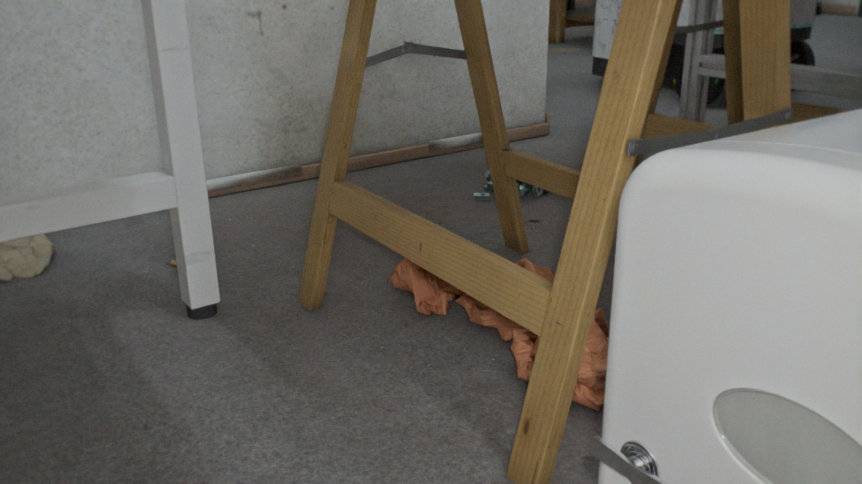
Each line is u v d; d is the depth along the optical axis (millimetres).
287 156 1833
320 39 1794
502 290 856
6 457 881
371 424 930
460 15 1244
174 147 1092
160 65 1050
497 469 849
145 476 846
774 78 825
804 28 2595
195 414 955
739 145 457
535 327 812
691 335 469
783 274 409
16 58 1472
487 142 1345
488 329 1150
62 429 930
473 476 839
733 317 441
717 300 448
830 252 385
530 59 2147
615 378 533
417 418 941
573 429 916
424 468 852
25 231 1012
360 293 1271
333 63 1829
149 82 1616
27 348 1115
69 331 1162
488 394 988
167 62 1054
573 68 3339
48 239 1506
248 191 1788
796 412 423
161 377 1036
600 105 750
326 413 953
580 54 3717
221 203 1710
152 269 1375
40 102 1516
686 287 465
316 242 1203
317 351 1096
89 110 1568
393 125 1968
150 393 1000
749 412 449
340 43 1824
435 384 1011
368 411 956
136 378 1035
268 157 1808
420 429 920
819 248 389
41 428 932
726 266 438
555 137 2220
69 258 1427
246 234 1530
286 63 1766
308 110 1829
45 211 1019
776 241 408
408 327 1159
